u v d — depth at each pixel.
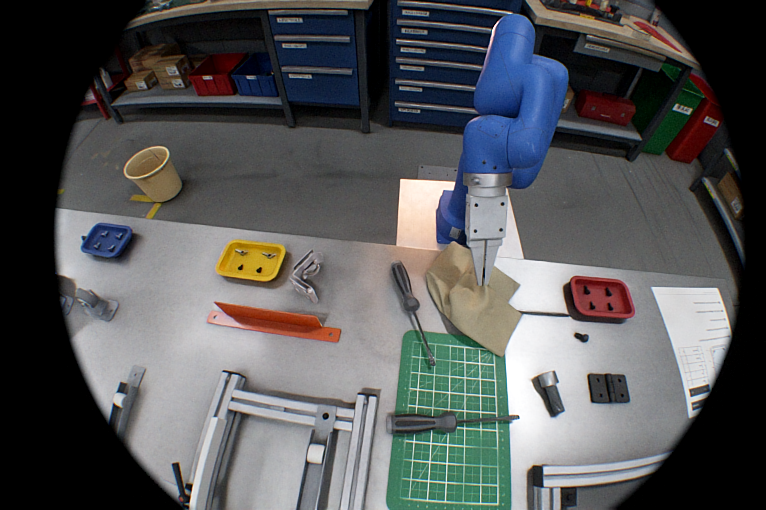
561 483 0.370
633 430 0.432
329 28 1.650
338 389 0.469
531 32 0.470
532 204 1.879
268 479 0.387
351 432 0.409
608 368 0.496
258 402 0.432
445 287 0.567
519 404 0.462
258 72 2.338
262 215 1.747
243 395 0.428
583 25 1.479
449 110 2.088
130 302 0.532
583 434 0.433
